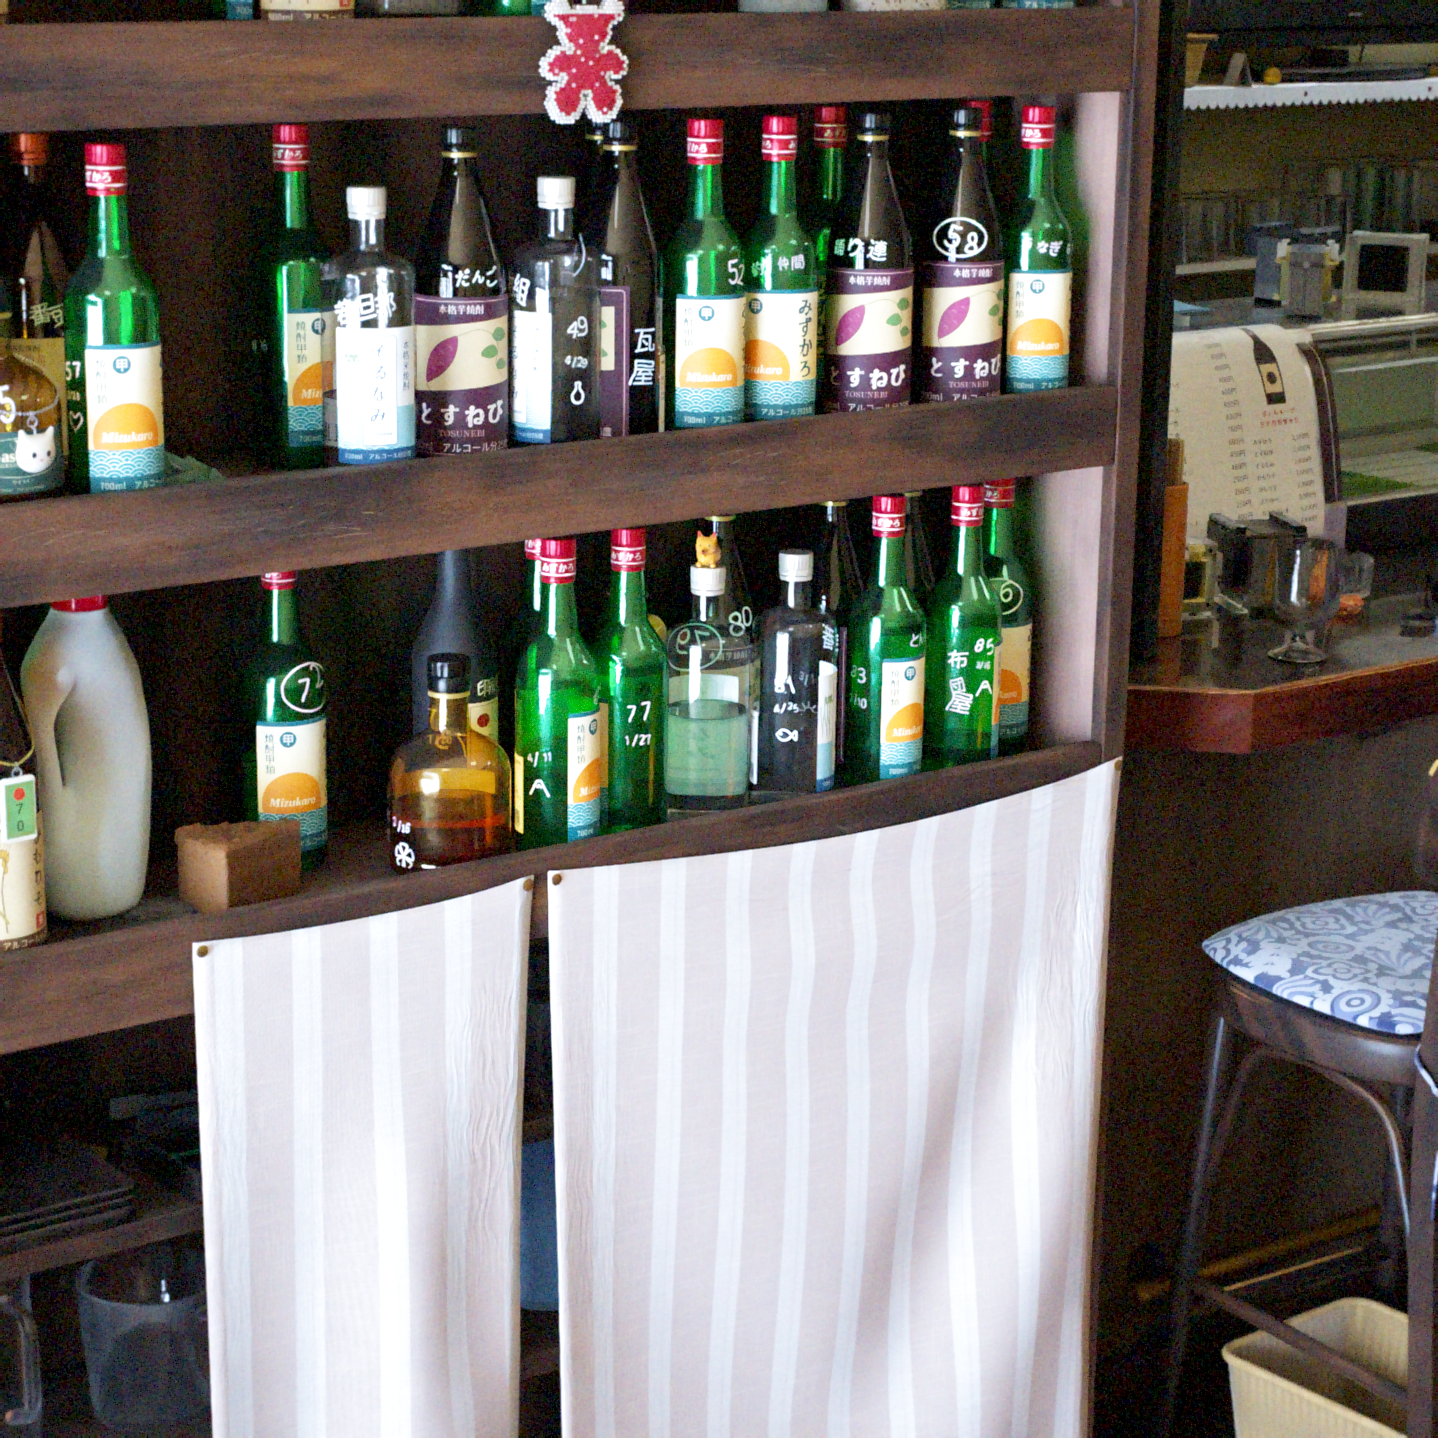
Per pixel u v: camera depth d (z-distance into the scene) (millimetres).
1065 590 3275
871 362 3025
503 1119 2893
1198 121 5826
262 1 2589
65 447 2668
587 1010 2926
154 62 2480
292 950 2719
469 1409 2922
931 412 3029
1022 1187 3304
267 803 2862
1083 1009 3307
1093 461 3168
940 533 3402
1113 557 3211
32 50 2418
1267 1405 3625
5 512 2483
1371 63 5766
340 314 2678
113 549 2545
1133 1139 3775
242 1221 2750
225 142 2806
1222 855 3766
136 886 2759
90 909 2724
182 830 2775
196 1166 2792
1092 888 3287
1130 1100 3758
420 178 2932
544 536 2792
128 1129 2907
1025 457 3113
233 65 2520
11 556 2493
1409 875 3979
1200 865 3746
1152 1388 3875
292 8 2579
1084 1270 3396
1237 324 4091
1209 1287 3624
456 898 2815
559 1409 3335
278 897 2797
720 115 3118
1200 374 3961
